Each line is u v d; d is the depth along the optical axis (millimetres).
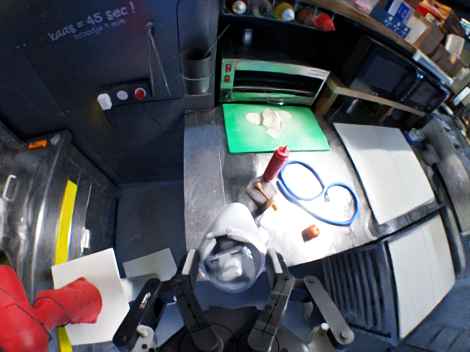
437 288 561
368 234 627
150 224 1427
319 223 637
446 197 796
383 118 984
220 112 853
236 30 952
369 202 690
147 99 743
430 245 702
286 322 1144
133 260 1260
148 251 1322
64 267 484
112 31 424
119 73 586
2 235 428
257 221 623
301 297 108
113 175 1312
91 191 1044
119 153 1071
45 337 171
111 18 381
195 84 590
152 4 382
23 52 319
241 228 164
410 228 770
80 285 428
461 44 450
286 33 979
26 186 557
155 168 1317
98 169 1194
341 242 606
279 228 617
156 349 66
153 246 1346
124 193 1525
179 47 545
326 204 677
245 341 70
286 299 91
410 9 364
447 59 500
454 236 695
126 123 850
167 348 64
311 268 1367
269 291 1264
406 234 731
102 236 1112
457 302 771
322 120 916
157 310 104
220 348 66
